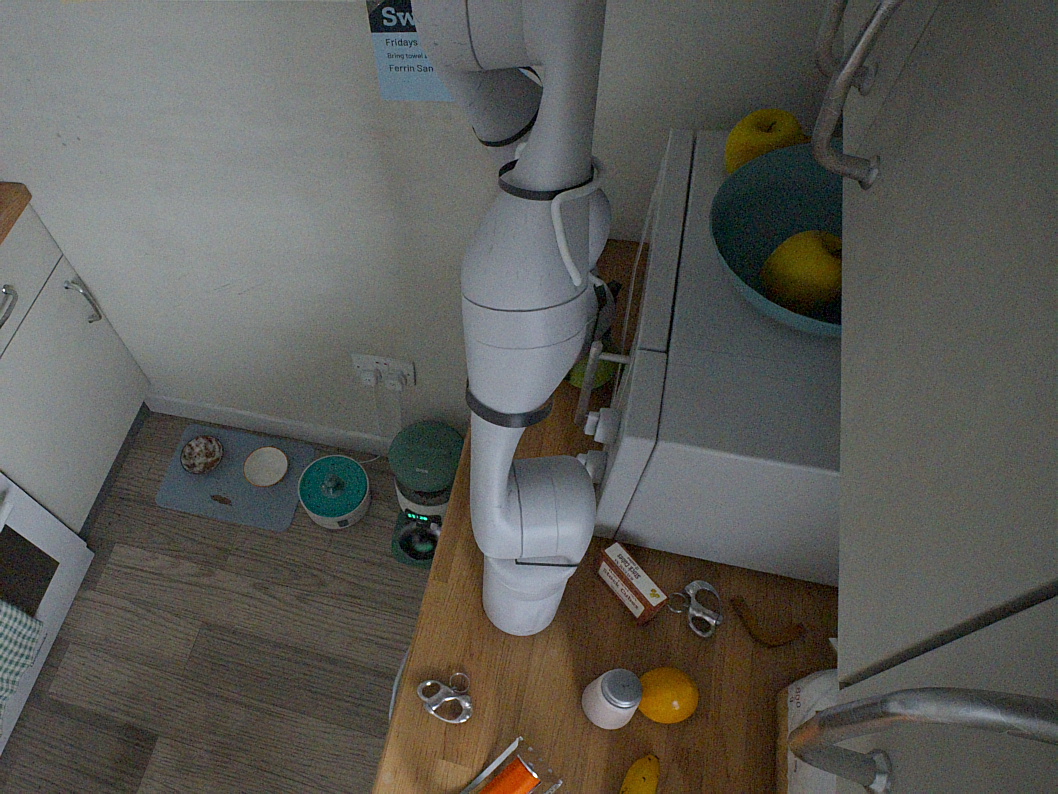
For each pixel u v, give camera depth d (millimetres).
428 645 919
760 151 789
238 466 2158
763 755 799
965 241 329
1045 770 219
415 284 1426
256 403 2077
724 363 736
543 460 664
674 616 885
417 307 1486
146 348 1988
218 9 1031
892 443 361
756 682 835
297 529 2031
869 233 447
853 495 394
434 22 427
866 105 500
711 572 903
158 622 1969
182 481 2166
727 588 890
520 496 640
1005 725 206
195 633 1937
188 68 1136
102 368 1925
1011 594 250
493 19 414
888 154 442
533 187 469
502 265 502
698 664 855
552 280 501
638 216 1125
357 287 1487
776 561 844
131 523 2130
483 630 917
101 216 1534
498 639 908
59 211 1562
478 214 1221
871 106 489
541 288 504
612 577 878
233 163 1287
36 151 1413
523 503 638
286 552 2004
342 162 1211
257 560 2007
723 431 701
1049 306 261
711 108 942
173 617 1969
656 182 967
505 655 898
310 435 2119
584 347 938
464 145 1108
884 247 420
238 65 1104
